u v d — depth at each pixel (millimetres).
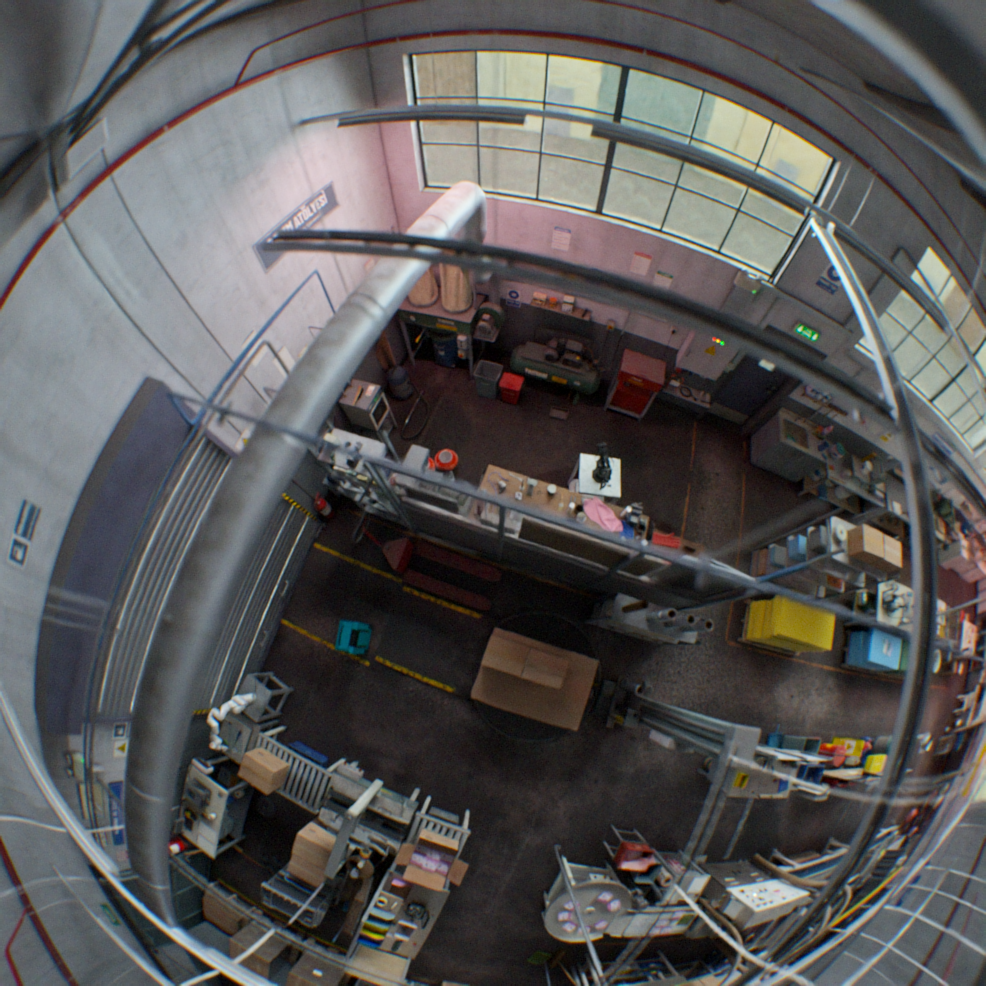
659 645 4222
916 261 1548
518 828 3436
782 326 3383
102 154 567
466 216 2526
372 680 4109
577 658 3681
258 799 3383
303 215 2608
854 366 3213
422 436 5315
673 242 3160
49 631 1212
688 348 4113
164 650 1220
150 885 640
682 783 3550
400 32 1617
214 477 2798
